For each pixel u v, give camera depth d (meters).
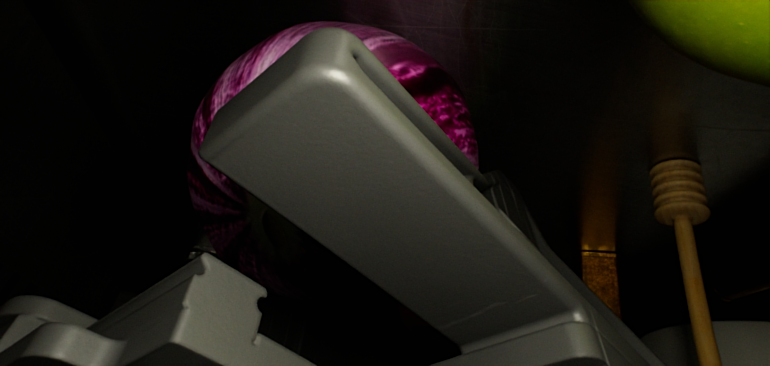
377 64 0.053
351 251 0.063
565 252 0.328
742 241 0.259
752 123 0.202
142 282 0.422
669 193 0.221
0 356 0.054
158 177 0.357
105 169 0.296
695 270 0.206
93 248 0.305
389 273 0.066
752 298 0.283
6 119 0.211
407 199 0.056
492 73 0.205
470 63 0.203
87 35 0.239
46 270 0.264
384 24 0.195
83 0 0.219
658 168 0.232
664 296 0.307
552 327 0.069
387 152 0.051
